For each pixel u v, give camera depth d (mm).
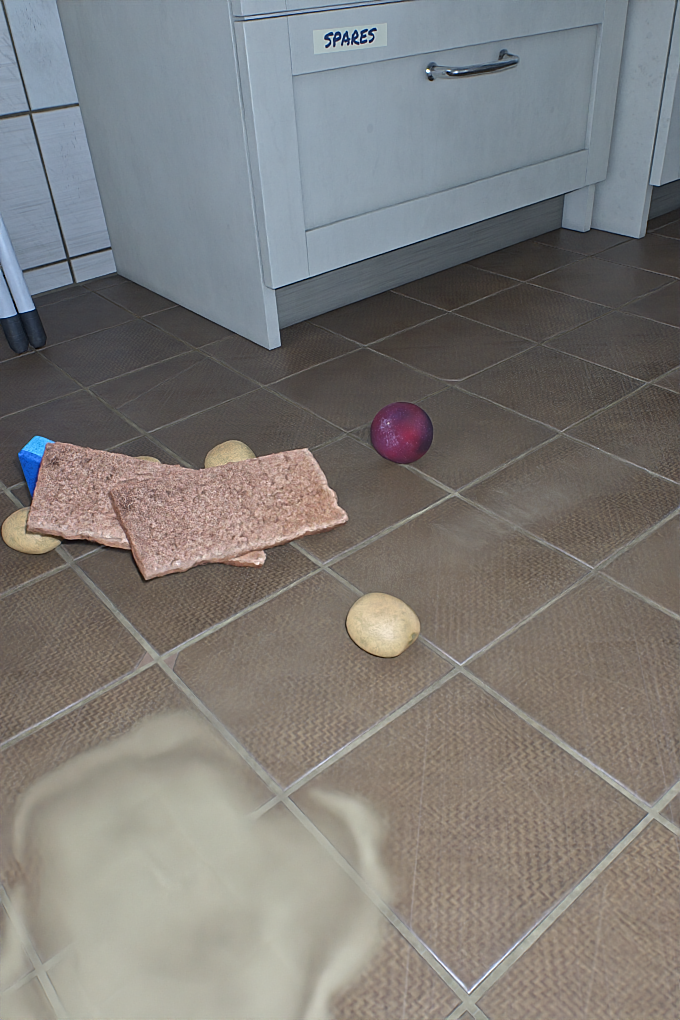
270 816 474
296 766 502
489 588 628
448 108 1021
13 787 501
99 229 1247
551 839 452
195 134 944
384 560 663
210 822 471
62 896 441
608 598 611
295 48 845
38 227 1188
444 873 440
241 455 739
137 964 407
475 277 1191
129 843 463
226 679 565
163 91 960
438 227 1087
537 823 461
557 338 1000
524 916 418
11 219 1159
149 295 1205
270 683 560
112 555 688
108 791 495
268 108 854
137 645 597
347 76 908
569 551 659
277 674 566
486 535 682
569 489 731
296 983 397
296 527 675
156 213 1102
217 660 581
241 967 405
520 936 410
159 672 574
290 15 828
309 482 707
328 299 1101
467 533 686
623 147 1247
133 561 680
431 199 1058
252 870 445
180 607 630
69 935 423
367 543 685
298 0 825
